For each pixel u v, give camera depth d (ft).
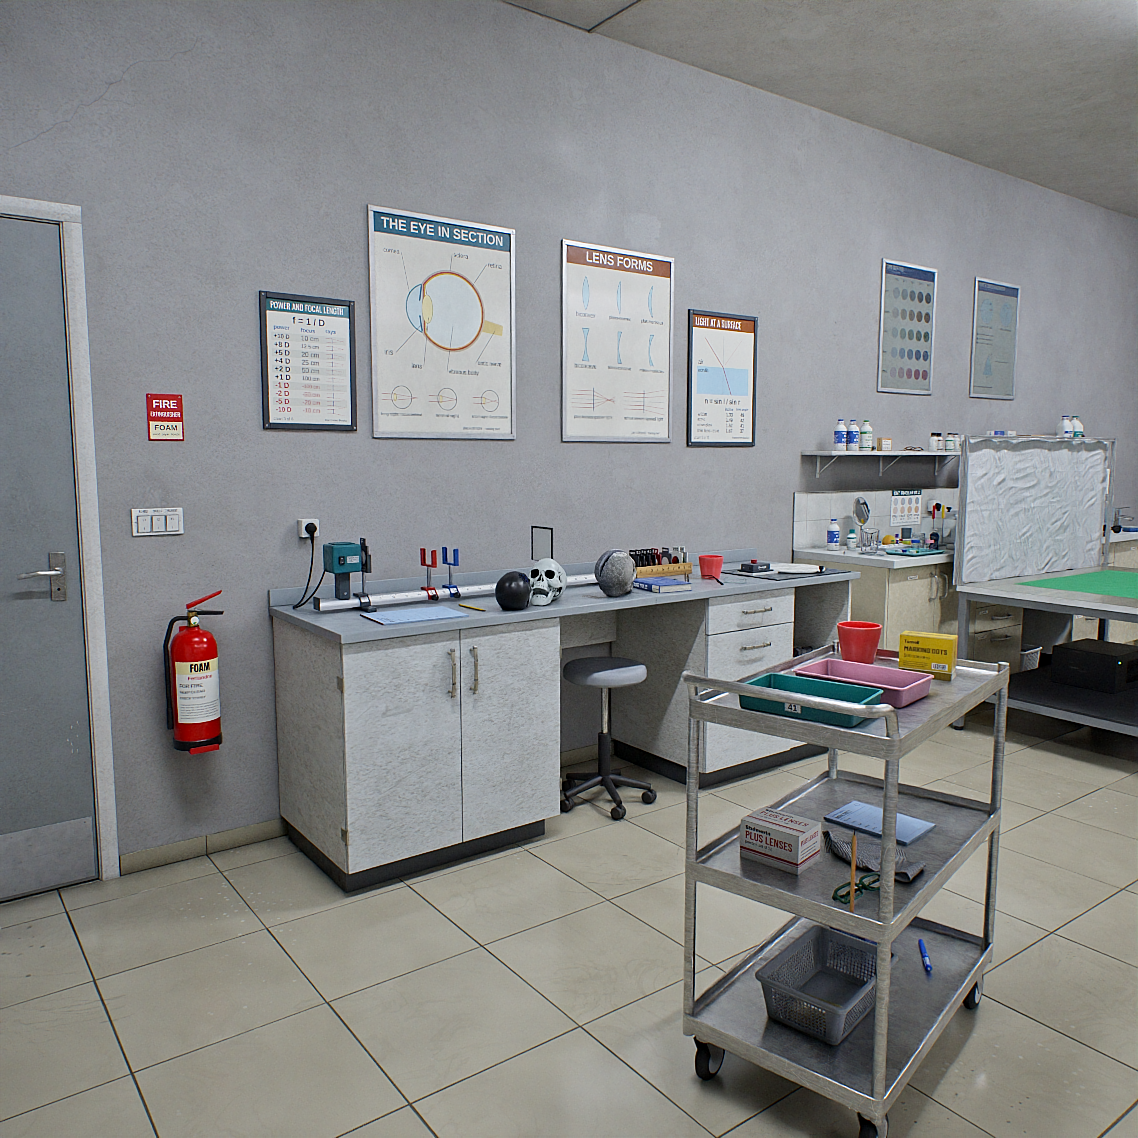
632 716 13.433
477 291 11.881
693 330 14.163
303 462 10.756
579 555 13.293
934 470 18.386
